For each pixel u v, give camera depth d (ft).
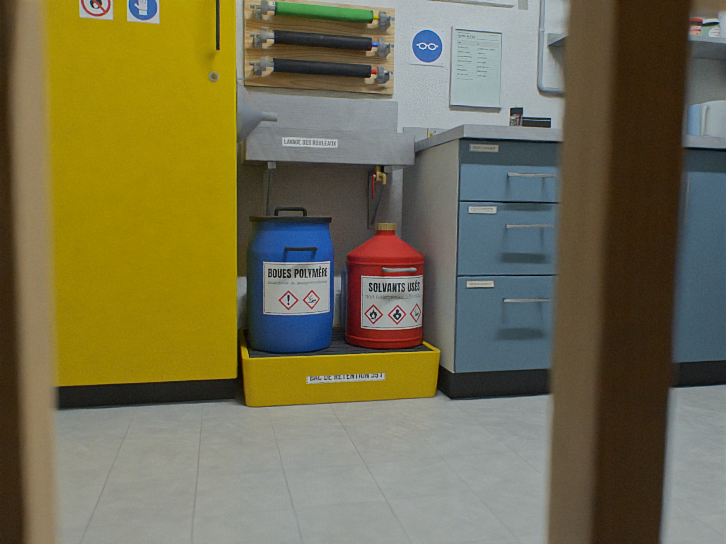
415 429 5.849
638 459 1.285
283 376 6.462
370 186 8.341
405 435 5.684
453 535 3.900
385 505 4.295
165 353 6.349
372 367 6.672
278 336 6.617
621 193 1.222
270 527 3.970
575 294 1.321
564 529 1.369
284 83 7.980
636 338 1.258
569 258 1.343
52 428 1.168
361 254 6.963
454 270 6.620
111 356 6.232
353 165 7.628
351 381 6.632
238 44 7.866
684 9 1.219
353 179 8.353
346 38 7.878
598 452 1.261
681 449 5.426
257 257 6.636
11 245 0.981
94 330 6.174
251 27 7.828
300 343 6.654
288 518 4.091
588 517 1.280
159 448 5.288
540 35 8.714
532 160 6.633
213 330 6.440
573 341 1.330
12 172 0.973
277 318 6.587
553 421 1.411
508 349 6.760
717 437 5.741
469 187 6.496
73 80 5.937
